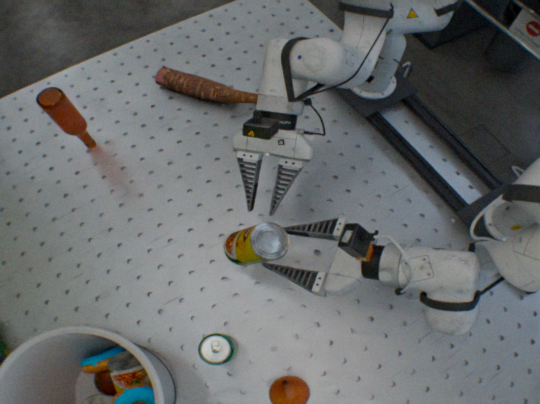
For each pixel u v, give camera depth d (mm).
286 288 952
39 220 1024
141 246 995
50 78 1204
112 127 1130
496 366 884
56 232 1011
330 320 922
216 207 1033
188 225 1015
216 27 1272
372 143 1101
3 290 953
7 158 1097
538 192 446
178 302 941
